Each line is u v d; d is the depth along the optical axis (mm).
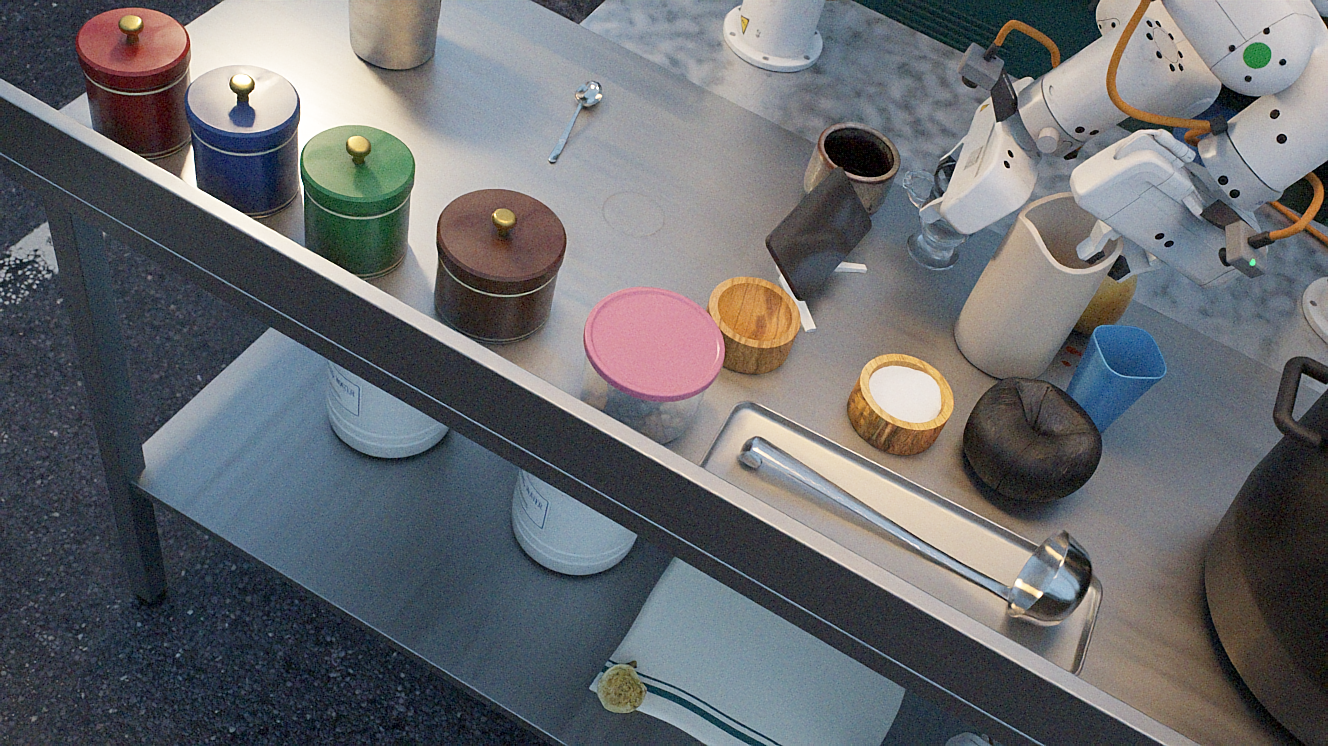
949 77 1638
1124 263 1207
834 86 1579
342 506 1672
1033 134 1211
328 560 1620
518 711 1543
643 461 1050
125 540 1748
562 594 1653
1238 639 1086
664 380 1092
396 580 1620
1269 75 1004
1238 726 1086
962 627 999
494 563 1662
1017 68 2676
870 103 1572
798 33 1556
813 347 1267
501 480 1744
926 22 2703
